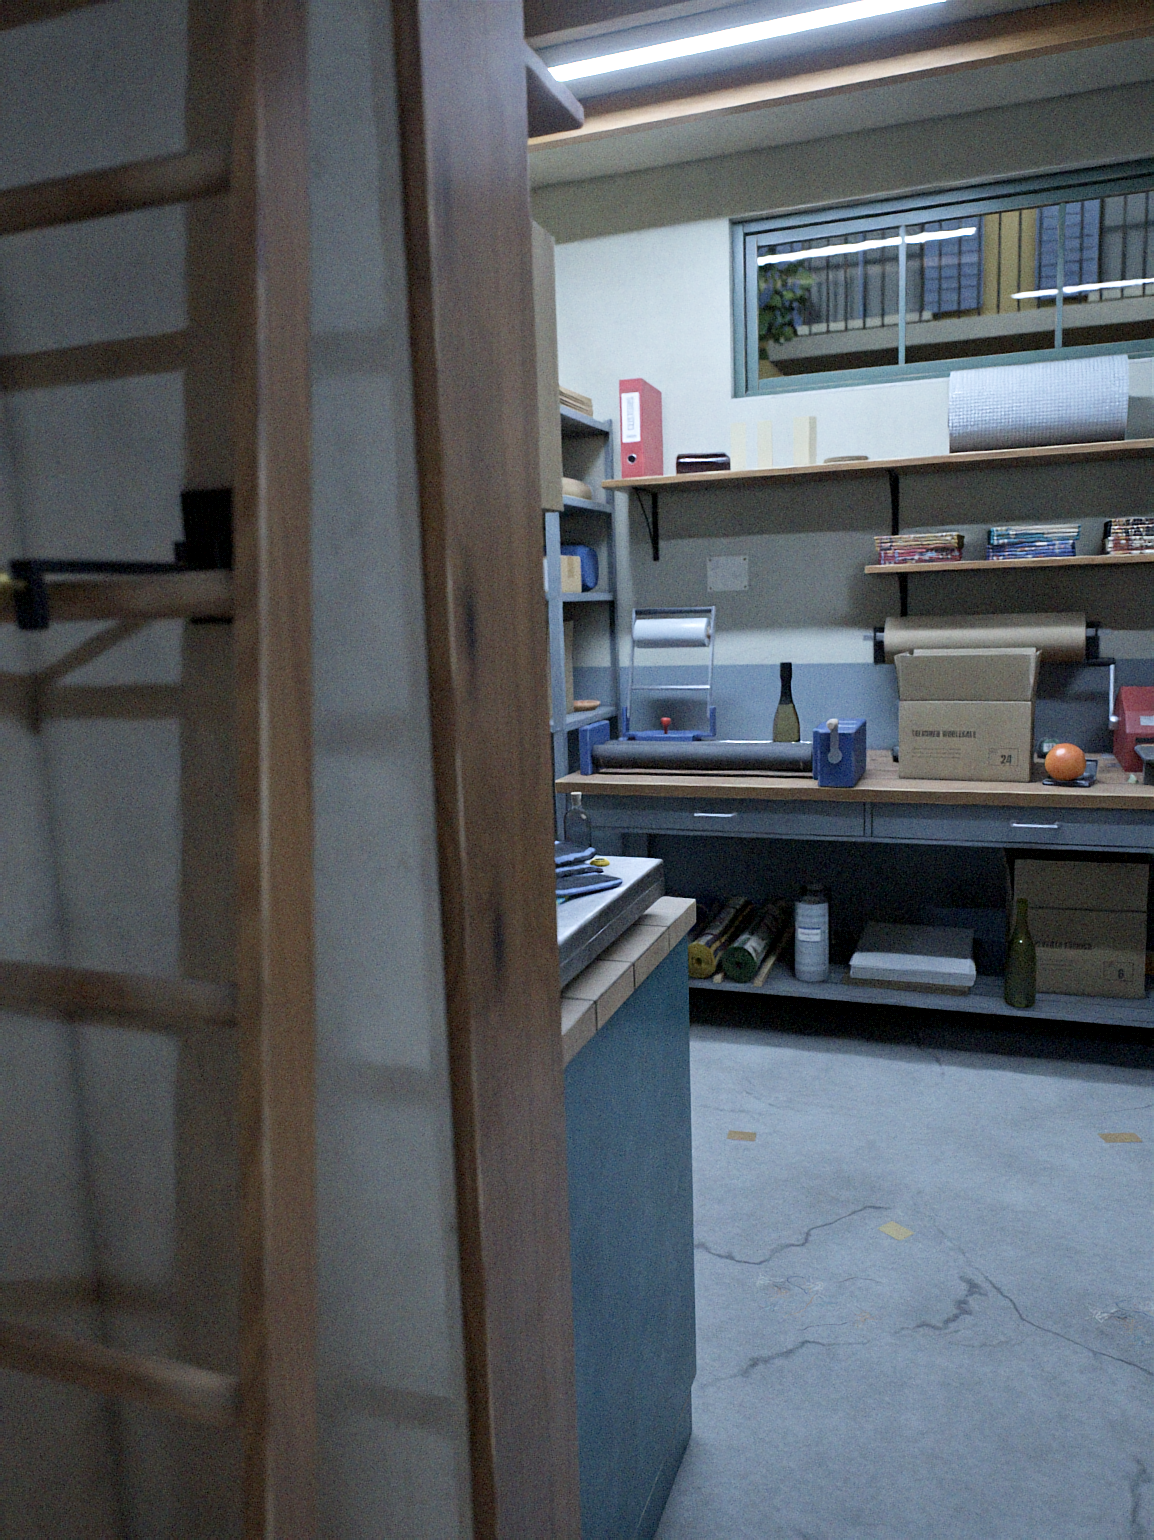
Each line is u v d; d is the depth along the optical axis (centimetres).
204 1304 108.3
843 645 388.2
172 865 101.6
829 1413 186.3
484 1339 97.5
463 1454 100.1
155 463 95.8
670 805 337.8
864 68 304.0
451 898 92.0
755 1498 169.2
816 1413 186.4
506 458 97.4
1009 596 367.4
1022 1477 171.4
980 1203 248.2
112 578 76.6
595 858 164.1
